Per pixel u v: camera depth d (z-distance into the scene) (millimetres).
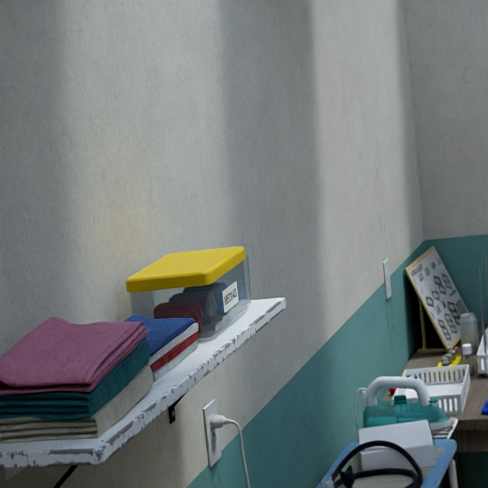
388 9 4844
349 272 4089
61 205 2288
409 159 5029
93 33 2453
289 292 3495
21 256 2144
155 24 2738
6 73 2134
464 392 4178
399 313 4708
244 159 3218
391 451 3439
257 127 3327
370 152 4445
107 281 2444
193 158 2895
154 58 2722
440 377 4501
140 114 2636
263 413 3235
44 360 1970
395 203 4756
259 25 3393
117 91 2538
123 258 2517
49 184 2251
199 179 2922
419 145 5154
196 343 2329
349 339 4040
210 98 3020
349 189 4152
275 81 3493
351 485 3133
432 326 5239
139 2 2666
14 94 2155
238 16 3241
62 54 2327
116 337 2014
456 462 5205
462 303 5130
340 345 3939
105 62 2495
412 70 5122
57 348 2012
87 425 1884
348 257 4089
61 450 1848
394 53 4894
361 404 4128
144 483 2545
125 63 2582
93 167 2418
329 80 4006
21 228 2150
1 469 2043
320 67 3919
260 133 3347
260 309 2578
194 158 2901
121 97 2554
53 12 2305
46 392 1898
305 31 3791
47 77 2268
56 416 1893
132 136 2592
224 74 3119
